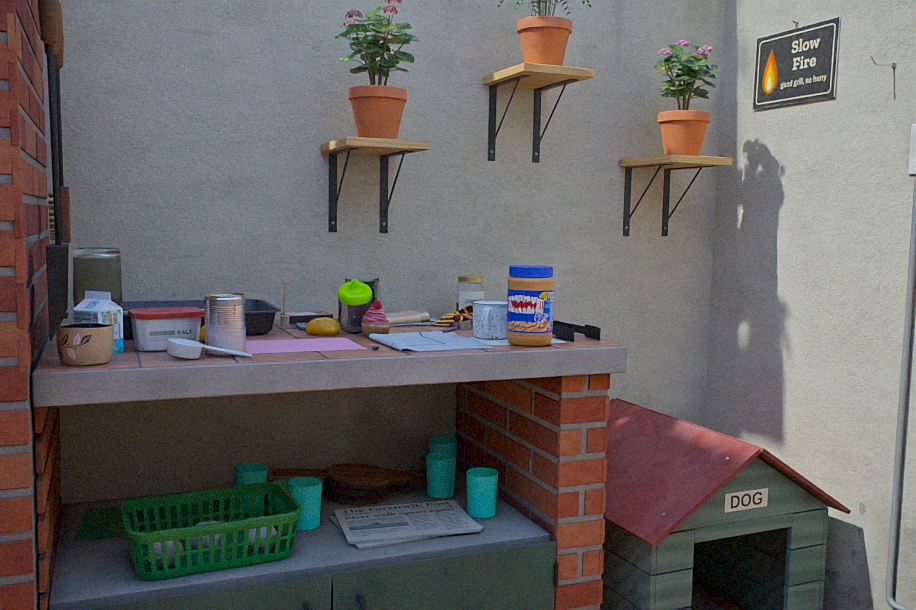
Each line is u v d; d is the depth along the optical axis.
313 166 2.168
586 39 2.424
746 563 2.416
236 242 2.114
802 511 2.138
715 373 2.665
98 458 2.044
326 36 2.148
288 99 2.128
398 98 2.007
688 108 2.366
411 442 2.345
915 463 2.016
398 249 2.275
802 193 2.320
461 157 2.317
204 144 2.063
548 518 1.899
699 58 2.317
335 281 2.219
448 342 1.788
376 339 1.801
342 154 2.193
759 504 2.068
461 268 2.349
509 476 2.073
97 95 1.965
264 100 2.106
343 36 1.993
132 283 2.033
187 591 1.596
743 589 2.429
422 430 2.354
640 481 2.111
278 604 1.630
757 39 2.461
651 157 2.358
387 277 2.271
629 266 2.555
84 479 2.037
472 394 2.274
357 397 2.273
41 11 1.412
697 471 2.035
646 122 2.527
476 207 2.348
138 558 1.592
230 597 1.594
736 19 2.547
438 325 2.095
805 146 2.308
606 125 2.477
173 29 2.012
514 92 2.213
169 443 2.102
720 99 2.618
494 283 2.392
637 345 2.594
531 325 1.775
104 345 1.477
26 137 1.427
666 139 2.369
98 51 1.957
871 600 2.141
